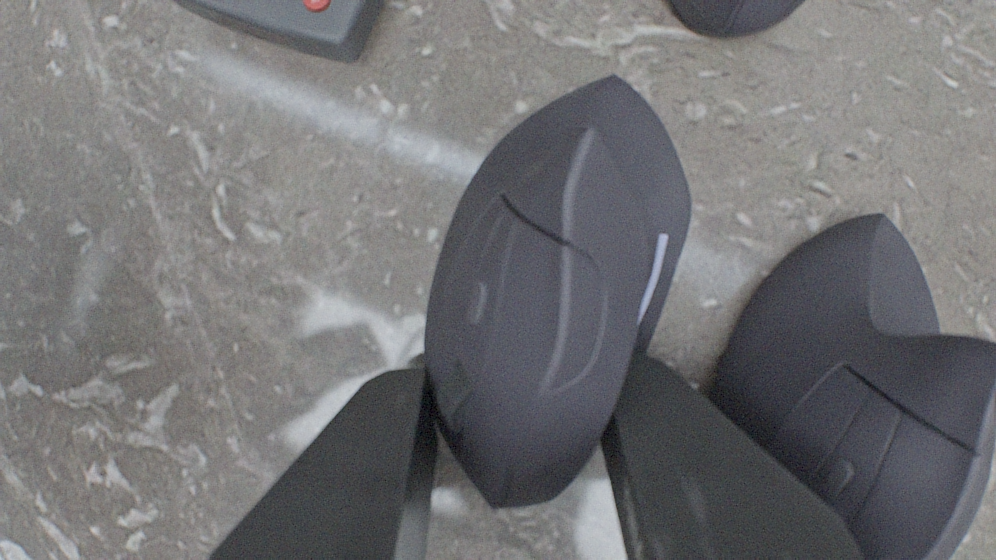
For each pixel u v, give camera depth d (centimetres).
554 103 16.2
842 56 17.4
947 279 17.2
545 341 11.0
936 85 17.3
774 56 17.4
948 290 17.2
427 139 17.7
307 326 17.8
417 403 13.7
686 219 16.6
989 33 17.2
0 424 18.1
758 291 16.6
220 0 15.5
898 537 11.1
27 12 18.2
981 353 10.1
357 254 17.8
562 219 10.1
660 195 16.4
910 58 17.3
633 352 16.4
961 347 10.5
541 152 14.4
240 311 17.9
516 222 11.3
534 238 10.8
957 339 10.7
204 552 17.9
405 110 17.7
